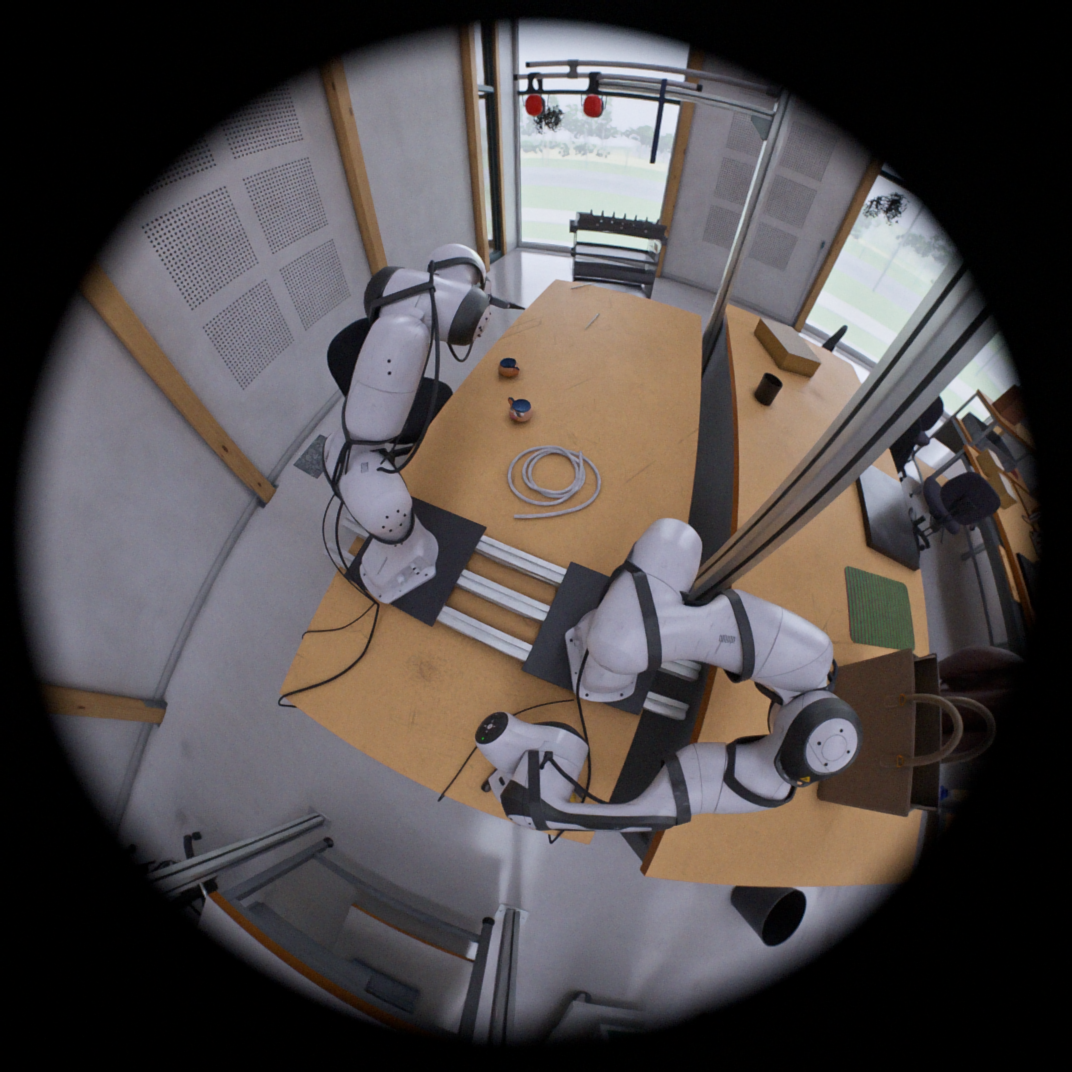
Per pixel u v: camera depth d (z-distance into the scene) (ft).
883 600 2.298
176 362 3.398
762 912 2.234
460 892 3.281
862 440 0.958
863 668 1.709
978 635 4.375
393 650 2.710
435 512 3.131
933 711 1.150
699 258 10.154
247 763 3.952
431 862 3.514
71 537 2.378
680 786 1.147
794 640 1.131
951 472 7.173
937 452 7.626
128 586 3.481
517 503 3.345
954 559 5.495
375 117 3.779
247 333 4.510
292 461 6.906
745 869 1.420
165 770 3.543
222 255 3.231
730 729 1.959
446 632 2.791
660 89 1.893
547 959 2.678
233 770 3.842
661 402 4.029
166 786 3.391
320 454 6.928
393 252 6.963
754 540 1.805
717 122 5.293
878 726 1.365
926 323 0.552
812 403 3.589
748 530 1.951
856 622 2.229
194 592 5.029
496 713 1.757
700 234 9.243
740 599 1.310
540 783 1.360
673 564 1.521
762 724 1.947
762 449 3.125
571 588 2.803
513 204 10.759
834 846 1.359
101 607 2.966
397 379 1.488
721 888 3.075
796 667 1.100
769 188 6.449
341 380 4.443
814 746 0.844
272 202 3.401
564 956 2.699
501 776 1.830
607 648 1.412
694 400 4.079
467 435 3.751
